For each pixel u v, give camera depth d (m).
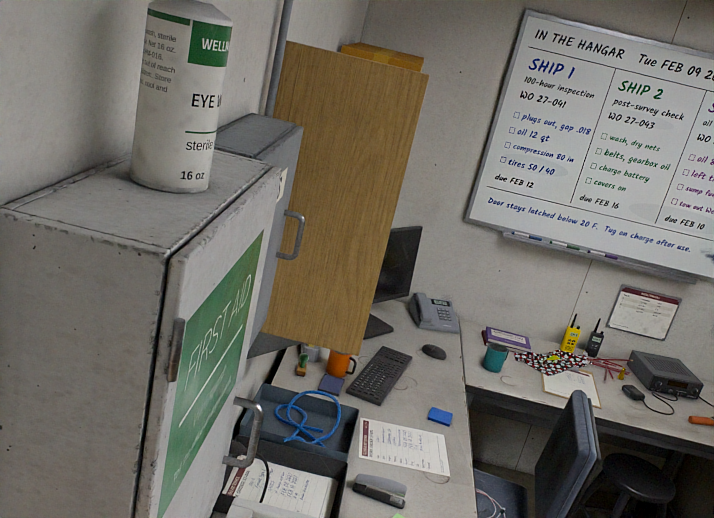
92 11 0.563
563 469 2.114
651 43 2.746
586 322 3.183
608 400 2.755
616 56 2.779
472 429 3.427
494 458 3.469
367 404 2.321
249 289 0.764
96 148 0.633
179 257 0.480
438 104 2.929
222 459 0.883
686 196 2.932
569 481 2.048
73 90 0.564
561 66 2.812
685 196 2.932
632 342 3.192
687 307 3.111
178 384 0.542
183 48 0.561
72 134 0.581
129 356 0.504
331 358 2.426
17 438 0.539
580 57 2.794
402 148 1.353
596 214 2.996
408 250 2.920
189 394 0.591
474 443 3.452
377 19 2.842
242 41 1.039
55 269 0.487
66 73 0.546
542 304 3.175
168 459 0.572
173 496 0.630
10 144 0.492
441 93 2.913
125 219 0.520
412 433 2.216
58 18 0.514
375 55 2.176
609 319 3.160
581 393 2.345
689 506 3.203
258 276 0.808
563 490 2.063
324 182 1.391
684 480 3.303
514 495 2.489
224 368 0.730
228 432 0.877
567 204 2.994
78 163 0.605
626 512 3.075
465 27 2.818
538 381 2.773
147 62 0.575
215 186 0.655
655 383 2.890
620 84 2.812
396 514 1.822
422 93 1.315
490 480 2.542
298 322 1.500
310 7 1.537
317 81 1.327
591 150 2.909
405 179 3.049
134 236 0.493
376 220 1.407
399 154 1.358
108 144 0.657
